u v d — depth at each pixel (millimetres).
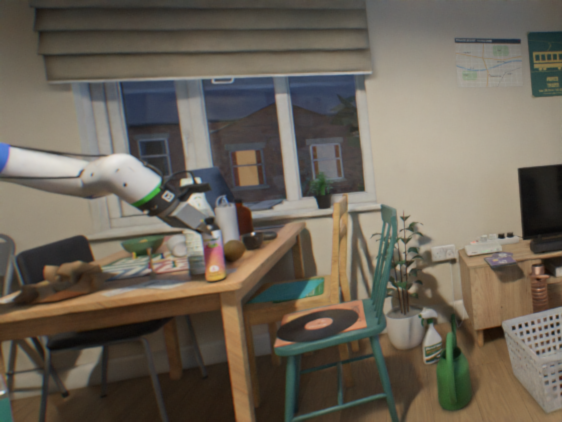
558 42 2831
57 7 2052
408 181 2638
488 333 2544
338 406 1622
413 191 2650
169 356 2252
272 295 2112
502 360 2229
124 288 1402
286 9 2331
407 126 2617
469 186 2738
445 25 2638
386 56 2560
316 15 2365
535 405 1842
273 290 2188
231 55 2284
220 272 1406
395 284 2483
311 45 2354
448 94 2668
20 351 2192
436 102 2652
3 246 1957
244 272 1492
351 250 2577
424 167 2658
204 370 2259
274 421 1859
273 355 2328
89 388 2242
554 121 2859
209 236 1384
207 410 1974
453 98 2678
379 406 1913
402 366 2240
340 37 2402
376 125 2570
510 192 2811
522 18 2760
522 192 2567
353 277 2590
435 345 2252
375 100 2560
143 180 1216
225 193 2226
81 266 1433
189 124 2447
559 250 2465
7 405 956
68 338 1774
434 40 2626
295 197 2599
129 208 2398
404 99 2602
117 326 1863
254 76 2319
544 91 2826
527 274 2386
